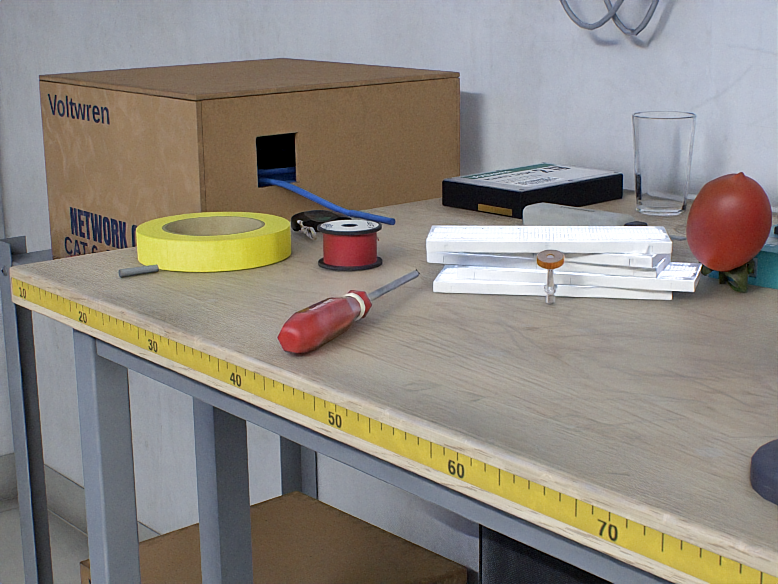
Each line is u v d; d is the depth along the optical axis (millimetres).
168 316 914
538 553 1163
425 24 1579
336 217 1187
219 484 1277
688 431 680
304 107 1343
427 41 1581
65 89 1464
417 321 892
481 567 1235
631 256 919
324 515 1770
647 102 1344
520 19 1460
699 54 1287
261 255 1053
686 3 1289
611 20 1363
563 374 775
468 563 1679
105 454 1098
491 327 875
